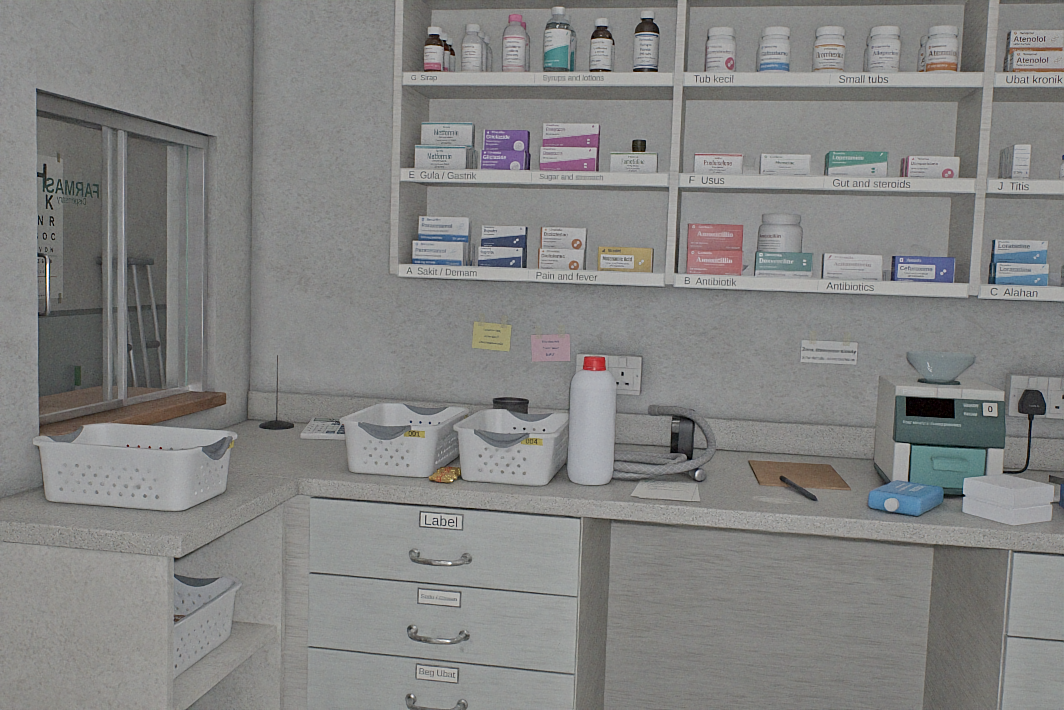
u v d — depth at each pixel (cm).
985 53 195.9
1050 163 214.9
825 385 227.4
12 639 152.4
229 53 233.1
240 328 245.2
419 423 215.3
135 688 149.4
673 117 207.0
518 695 182.9
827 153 207.7
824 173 210.3
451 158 217.6
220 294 234.5
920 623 224.7
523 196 235.3
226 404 240.1
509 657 182.6
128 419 194.6
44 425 181.8
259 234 248.4
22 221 166.8
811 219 224.4
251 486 178.8
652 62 209.1
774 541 229.0
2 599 152.2
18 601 151.7
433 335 242.6
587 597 193.6
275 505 177.3
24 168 166.6
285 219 246.9
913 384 193.6
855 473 209.1
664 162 229.1
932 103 218.1
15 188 164.7
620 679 237.8
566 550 179.2
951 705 200.7
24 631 151.9
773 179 204.5
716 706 234.3
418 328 243.1
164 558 146.9
